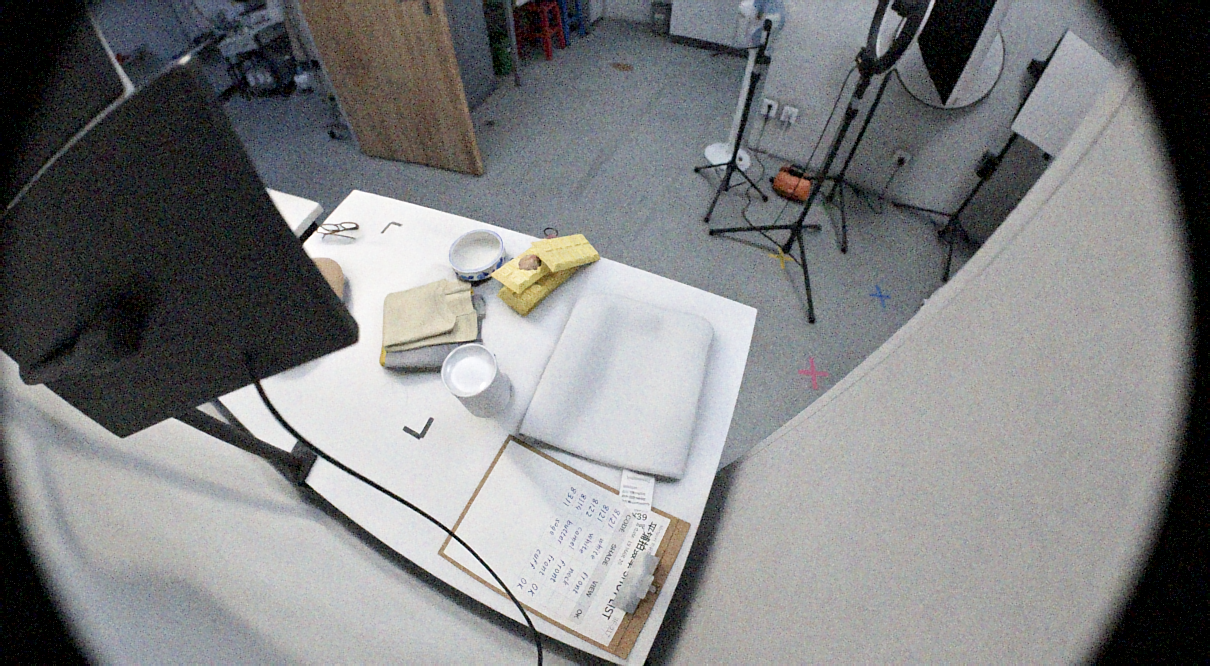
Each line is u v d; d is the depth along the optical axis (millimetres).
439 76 1574
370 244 853
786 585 276
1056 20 693
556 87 2641
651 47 3092
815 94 1726
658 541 526
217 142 107
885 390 253
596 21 3553
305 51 1797
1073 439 80
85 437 187
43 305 90
